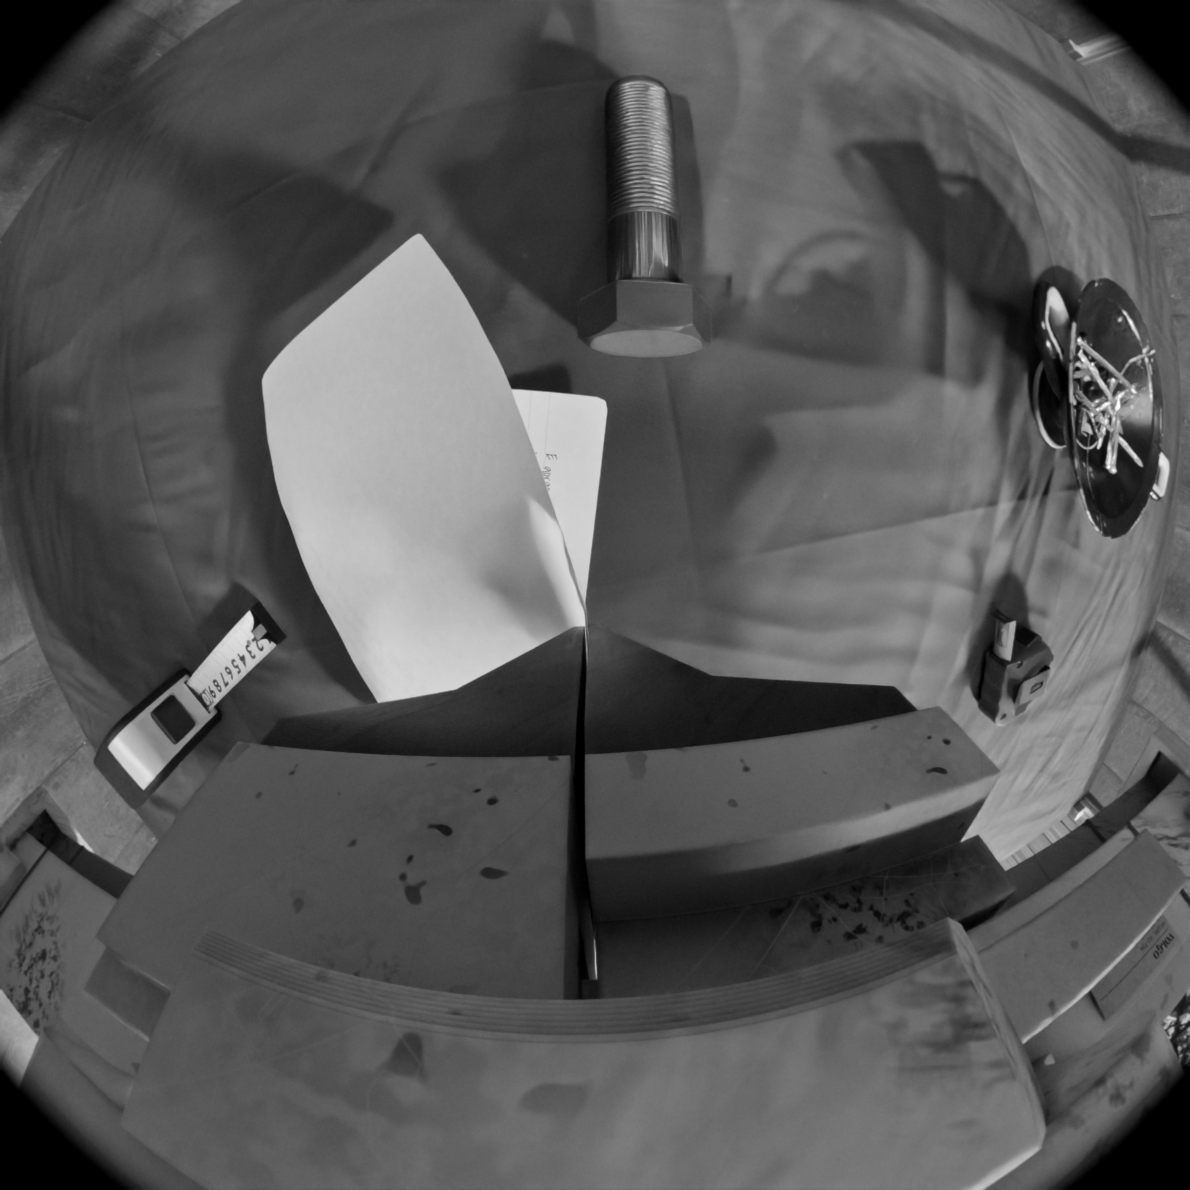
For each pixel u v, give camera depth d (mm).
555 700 53
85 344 140
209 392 169
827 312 171
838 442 194
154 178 107
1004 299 160
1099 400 139
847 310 170
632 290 130
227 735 245
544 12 101
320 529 158
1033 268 149
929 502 205
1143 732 269
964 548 216
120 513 185
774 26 102
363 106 120
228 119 103
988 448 194
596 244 160
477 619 146
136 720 172
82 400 154
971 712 263
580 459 190
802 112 128
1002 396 182
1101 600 238
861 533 211
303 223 143
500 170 144
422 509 135
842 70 112
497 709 51
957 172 131
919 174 136
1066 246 137
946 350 175
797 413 189
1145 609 249
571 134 138
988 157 122
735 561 214
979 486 202
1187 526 196
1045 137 98
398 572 151
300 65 97
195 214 127
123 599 206
